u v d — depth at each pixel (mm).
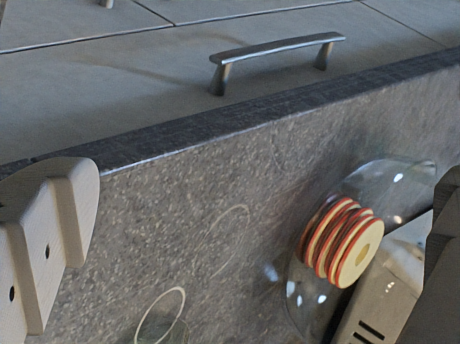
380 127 928
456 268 94
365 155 933
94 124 710
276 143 771
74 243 118
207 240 760
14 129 668
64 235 117
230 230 783
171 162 661
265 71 902
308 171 846
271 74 900
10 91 713
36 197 109
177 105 781
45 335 642
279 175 804
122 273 682
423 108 997
